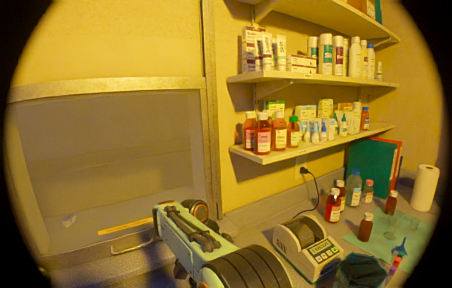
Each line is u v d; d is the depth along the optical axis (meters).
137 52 0.515
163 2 0.519
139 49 0.516
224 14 0.620
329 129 0.730
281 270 0.145
